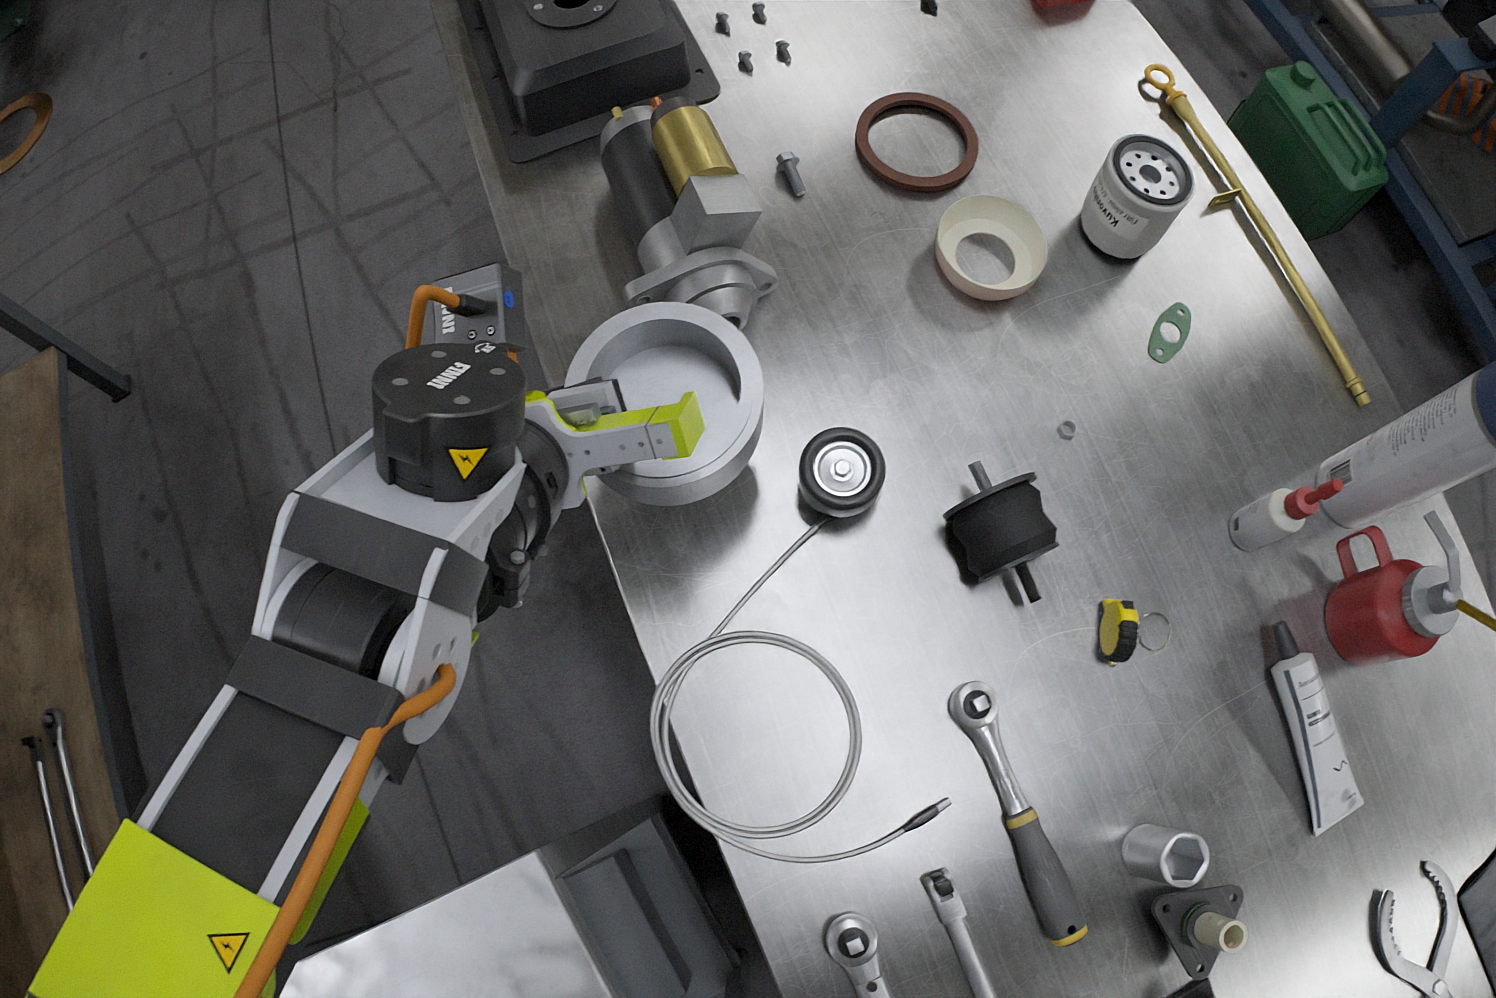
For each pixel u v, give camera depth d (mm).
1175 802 560
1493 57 1188
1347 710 574
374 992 553
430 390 303
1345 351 651
